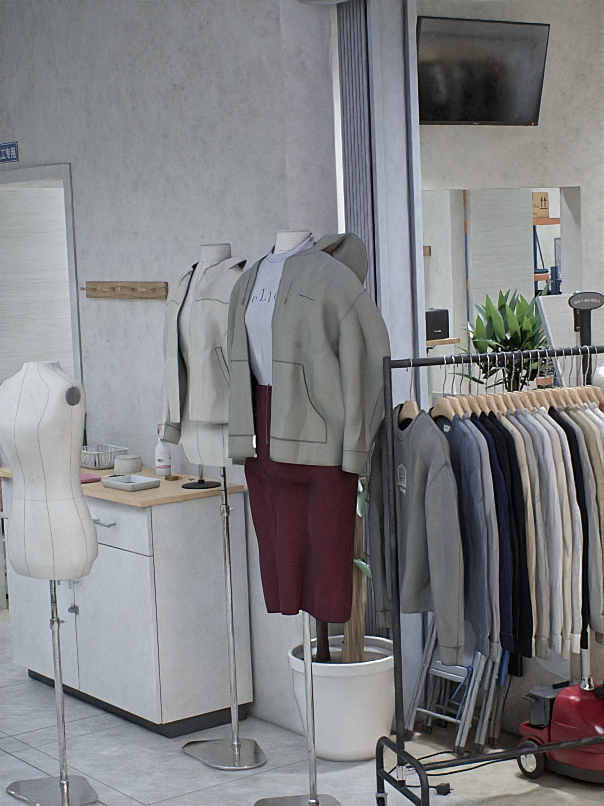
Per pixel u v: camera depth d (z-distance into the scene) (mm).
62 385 5077
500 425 4645
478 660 5523
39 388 5093
